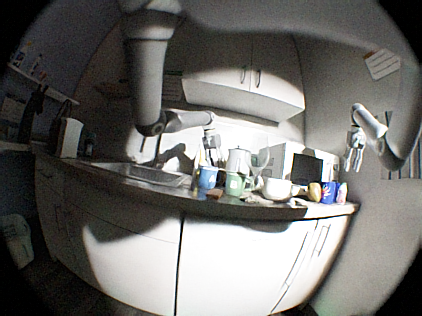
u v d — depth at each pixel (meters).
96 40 0.869
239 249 0.391
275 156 0.678
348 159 0.370
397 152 0.085
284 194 0.428
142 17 0.112
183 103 0.999
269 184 0.474
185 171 0.963
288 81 0.721
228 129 1.003
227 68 0.694
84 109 0.918
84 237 0.345
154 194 0.348
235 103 0.882
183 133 0.978
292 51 0.750
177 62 1.019
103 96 0.951
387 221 0.196
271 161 0.715
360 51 0.324
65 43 0.453
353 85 0.482
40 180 0.329
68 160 0.375
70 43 0.520
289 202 0.453
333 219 0.428
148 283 0.356
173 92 0.994
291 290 0.393
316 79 0.868
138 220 0.376
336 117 0.678
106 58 0.972
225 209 0.360
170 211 0.387
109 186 0.338
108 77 0.964
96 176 0.336
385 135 0.121
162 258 0.372
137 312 0.343
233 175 0.482
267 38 0.741
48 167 0.343
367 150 0.418
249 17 0.055
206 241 0.386
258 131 1.017
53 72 0.501
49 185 0.338
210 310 0.360
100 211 0.365
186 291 0.364
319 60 0.781
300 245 0.407
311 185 0.496
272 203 0.419
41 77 0.342
